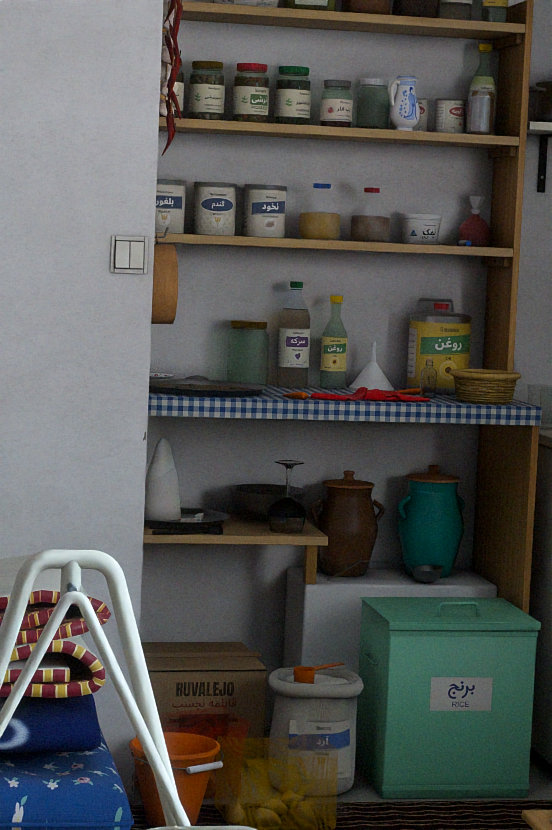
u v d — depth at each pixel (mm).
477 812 4475
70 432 4303
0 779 3475
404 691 4530
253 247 4994
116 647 4372
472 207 5091
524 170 5107
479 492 5134
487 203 5097
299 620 4909
